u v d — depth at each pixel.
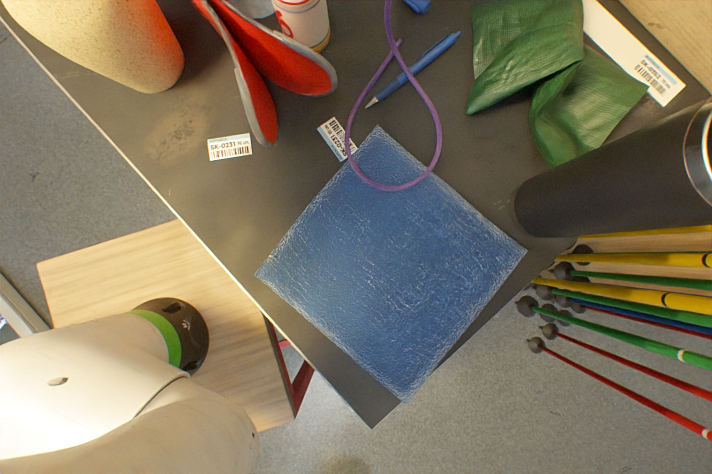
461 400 1.226
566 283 0.445
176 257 0.532
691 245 0.555
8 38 1.277
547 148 0.326
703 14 0.311
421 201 0.345
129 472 0.138
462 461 1.218
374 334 0.339
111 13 0.248
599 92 0.328
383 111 0.354
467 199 0.350
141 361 0.343
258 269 0.342
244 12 0.355
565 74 0.270
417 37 0.357
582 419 1.225
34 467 0.105
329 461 1.217
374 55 0.356
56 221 1.250
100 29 0.250
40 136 1.263
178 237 0.533
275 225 0.349
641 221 0.203
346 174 0.346
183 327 0.482
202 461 0.202
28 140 1.262
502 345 1.235
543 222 0.294
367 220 0.344
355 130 0.353
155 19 0.287
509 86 0.299
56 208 1.252
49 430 0.276
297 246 0.343
